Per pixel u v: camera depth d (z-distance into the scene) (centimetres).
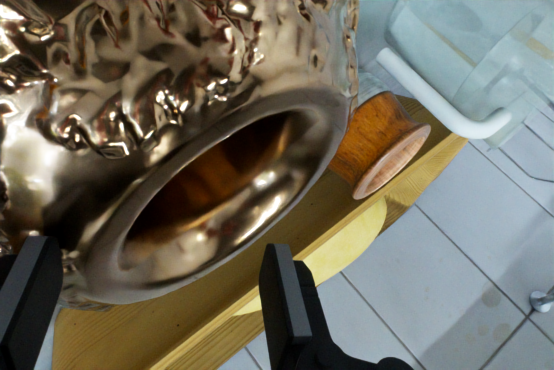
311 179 22.1
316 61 13.6
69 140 10.3
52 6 9.5
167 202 21.4
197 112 11.2
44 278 10.7
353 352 61.7
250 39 11.5
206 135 11.9
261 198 22.6
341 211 34.1
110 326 30.6
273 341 11.6
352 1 18.7
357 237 47.0
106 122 10.3
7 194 11.0
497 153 80.8
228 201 22.5
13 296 9.5
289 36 12.4
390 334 63.3
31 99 10.0
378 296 65.9
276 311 11.5
